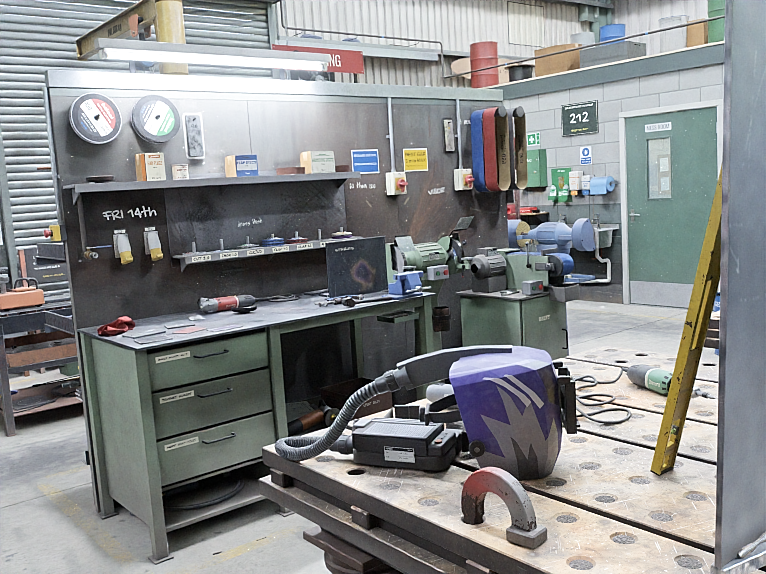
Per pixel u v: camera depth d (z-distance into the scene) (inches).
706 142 298.13
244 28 329.90
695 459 68.81
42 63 279.25
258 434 133.67
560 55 349.85
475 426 64.72
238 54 150.02
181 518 127.77
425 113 189.48
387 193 182.83
